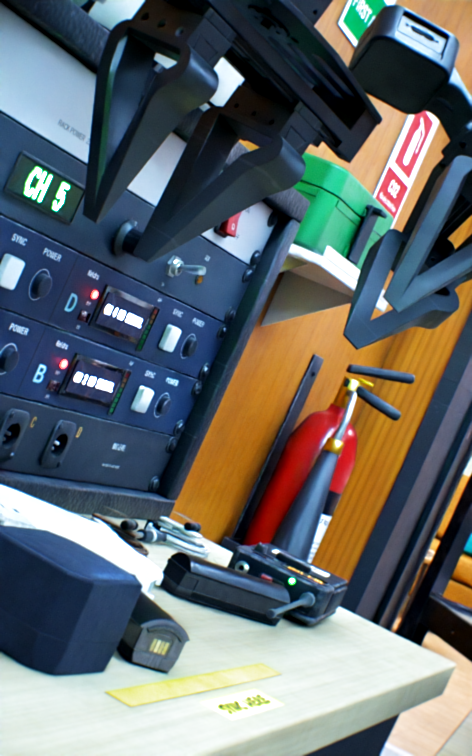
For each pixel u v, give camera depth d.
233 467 2.055
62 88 0.685
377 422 2.510
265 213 0.967
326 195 1.663
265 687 0.621
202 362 0.970
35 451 0.806
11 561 0.497
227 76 0.749
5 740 0.401
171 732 0.486
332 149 0.599
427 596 2.373
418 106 0.715
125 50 0.538
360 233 1.759
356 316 0.657
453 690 5.511
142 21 0.533
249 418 2.035
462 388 2.501
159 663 0.563
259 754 0.550
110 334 0.833
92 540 0.665
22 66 0.648
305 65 0.589
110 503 0.899
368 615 2.558
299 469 2.110
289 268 1.674
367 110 0.591
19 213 0.696
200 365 0.969
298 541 2.039
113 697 0.499
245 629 0.736
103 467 0.895
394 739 4.206
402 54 0.686
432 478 2.572
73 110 0.702
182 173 0.577
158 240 0.563
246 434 2.049
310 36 0.540
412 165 2.234
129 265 0.821
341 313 2.215
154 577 0.670
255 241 0.970
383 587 2.574
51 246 0.735
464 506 2.391
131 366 0.875
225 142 0.591
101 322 0.813
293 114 0.562
